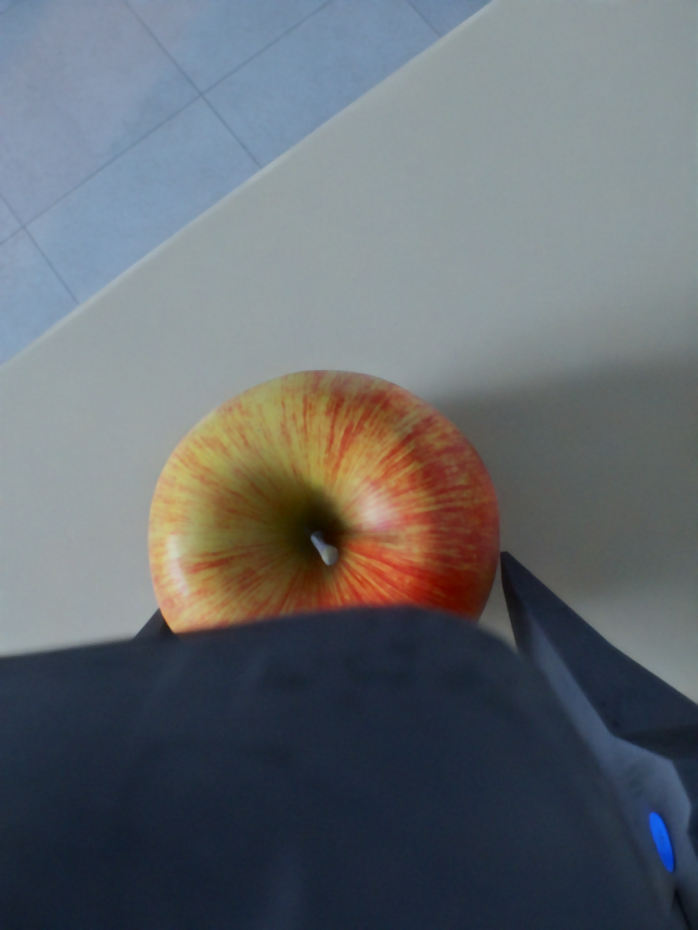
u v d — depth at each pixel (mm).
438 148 224
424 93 227
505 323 214
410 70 228
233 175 1042
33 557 216
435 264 219
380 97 228
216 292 223
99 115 1073
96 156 1064
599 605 201
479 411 211
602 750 123
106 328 224
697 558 201
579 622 142
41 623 213
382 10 1060
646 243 214
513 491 207
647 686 125
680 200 215
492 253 218
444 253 219
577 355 211
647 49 223
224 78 1065
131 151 1060
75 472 219
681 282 212
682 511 203
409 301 218
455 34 229
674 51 222
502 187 220
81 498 217
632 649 199
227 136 1051
